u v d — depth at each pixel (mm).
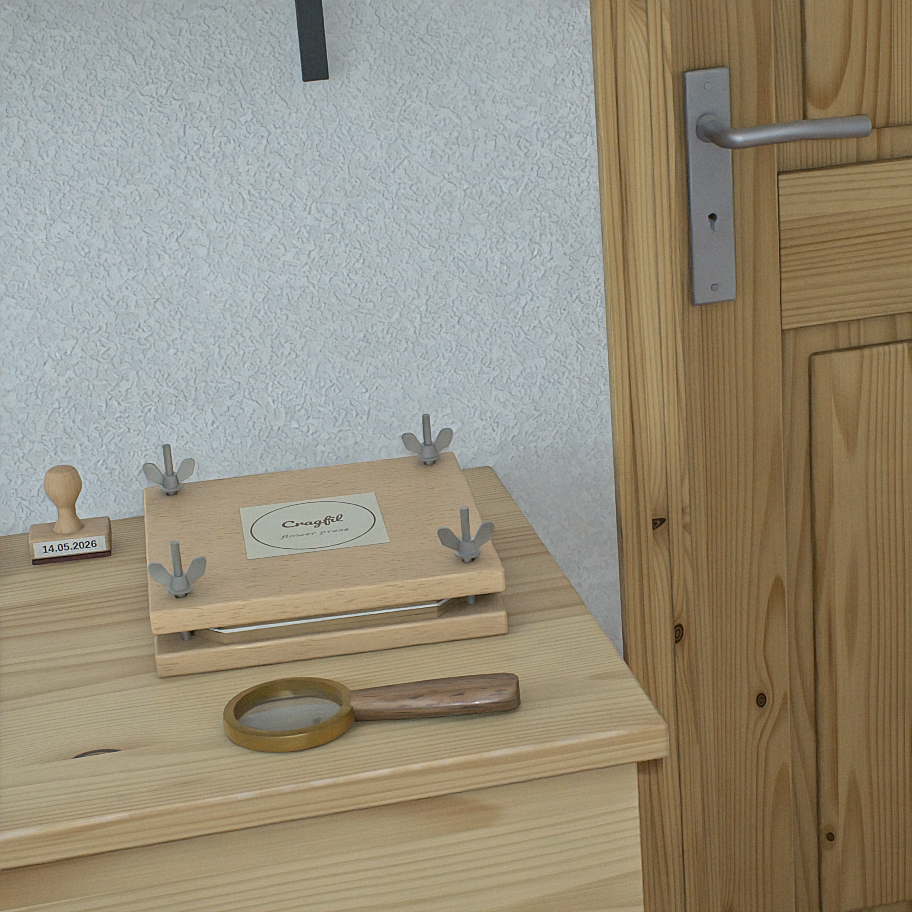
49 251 1766
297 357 1836
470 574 1563
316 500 1708
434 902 1473
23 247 1761
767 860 2219
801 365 2067
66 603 1688
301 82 1765
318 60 1750
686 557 1953
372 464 1771
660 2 1788
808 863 2243
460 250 1836
